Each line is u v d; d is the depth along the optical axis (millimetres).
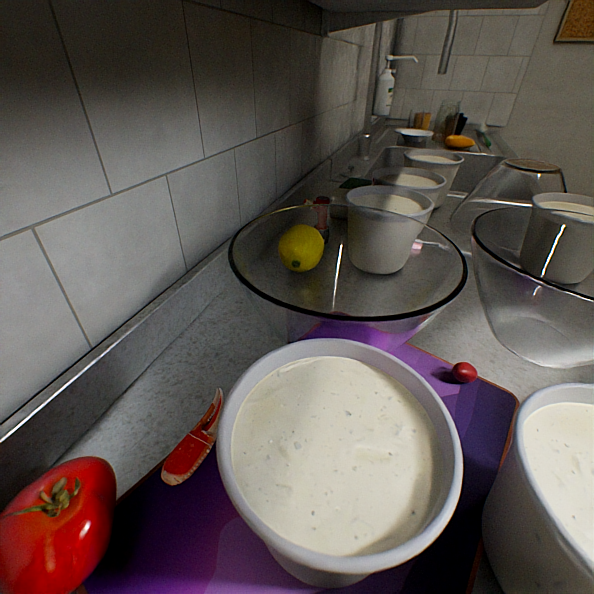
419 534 138
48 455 267
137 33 284
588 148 1658
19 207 226
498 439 298
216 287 466
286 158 659
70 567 184
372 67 1033
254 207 569
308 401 207
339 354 238
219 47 391
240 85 449
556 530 144
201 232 436
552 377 364
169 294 375
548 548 156
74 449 286
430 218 737
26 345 250
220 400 320
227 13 392
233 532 235
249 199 545
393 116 1866
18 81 210
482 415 318
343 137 1081
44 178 237
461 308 464
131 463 277
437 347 399
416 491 165
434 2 542
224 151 447
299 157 728
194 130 380
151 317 350
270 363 222
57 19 224
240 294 481
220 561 221
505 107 1676
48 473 215
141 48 291
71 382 274
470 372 333
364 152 1170
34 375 261
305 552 132
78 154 257
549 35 1490
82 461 222
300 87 650
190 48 347
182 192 383
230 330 416
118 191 299
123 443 291
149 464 276
